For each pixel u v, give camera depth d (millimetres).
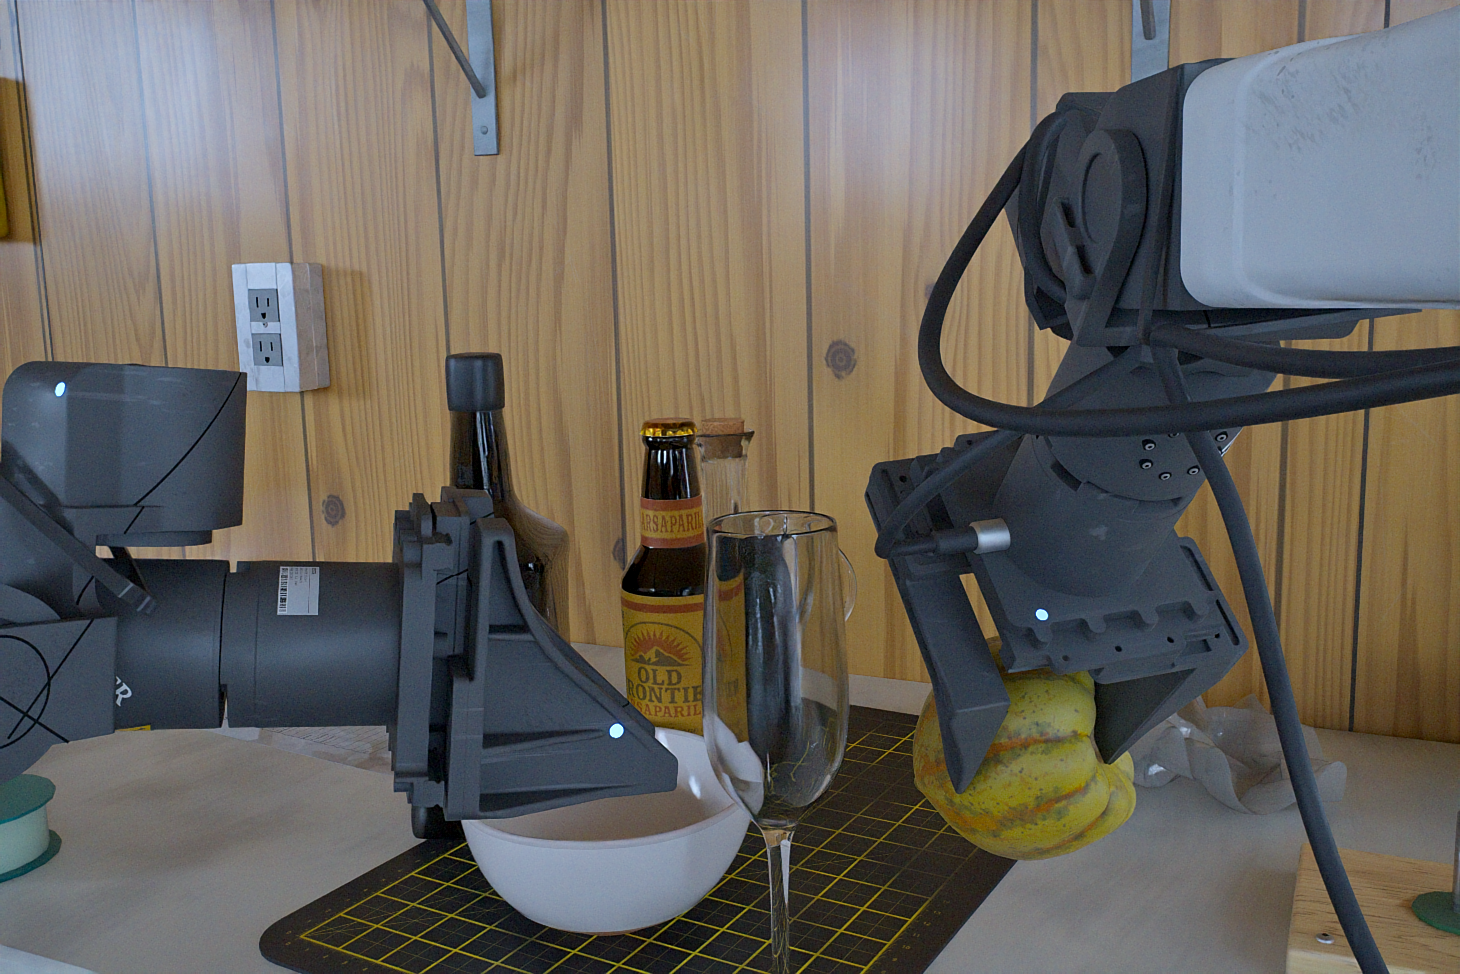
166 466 428
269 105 1218
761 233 1035
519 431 1158
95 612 405
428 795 446
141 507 422
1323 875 312
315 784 857
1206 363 383
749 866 722
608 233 1091
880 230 994
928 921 658
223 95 1239
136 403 424
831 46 988
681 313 1074
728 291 1054
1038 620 454
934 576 484
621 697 523
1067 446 419
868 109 984
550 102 1095
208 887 718
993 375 975
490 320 1153
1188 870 709
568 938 650
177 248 1293
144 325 1327
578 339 1119
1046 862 723
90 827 800
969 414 291
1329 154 270
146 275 1315
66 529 406
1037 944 638
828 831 763
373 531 1244
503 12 1101
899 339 1001
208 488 438
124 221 1317
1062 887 694
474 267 1151
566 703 476
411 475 1215
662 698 751
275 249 1241
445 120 1141
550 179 1106
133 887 721
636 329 1094
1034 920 661
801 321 1032
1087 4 909
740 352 1058
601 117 1078
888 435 1016
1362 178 261
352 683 449
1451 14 236
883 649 1045
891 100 976
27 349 1404
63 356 1382
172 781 868
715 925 659
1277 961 617
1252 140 293
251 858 752
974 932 651
